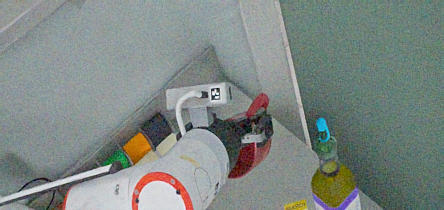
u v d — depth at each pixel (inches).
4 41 32.94
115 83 52.15
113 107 52.96
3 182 49.13
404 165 56.67
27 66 46.65
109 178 30.42
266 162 50.32
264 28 59.80
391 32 47.67
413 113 51.03
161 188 27.92
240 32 58.73
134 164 52.79
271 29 60.43
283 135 51.54
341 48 54.93
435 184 54.02
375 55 51.12
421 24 44.26
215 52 57.74
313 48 59.11
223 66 59.04
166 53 54.27
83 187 30.99
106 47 50.28
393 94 51.98
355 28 51.44
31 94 47.73
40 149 50.08
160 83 55.12
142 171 29.47
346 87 57.87
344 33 53.23
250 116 38.18
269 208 47.46
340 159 67.21
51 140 50.40
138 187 28.32
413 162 55.10
